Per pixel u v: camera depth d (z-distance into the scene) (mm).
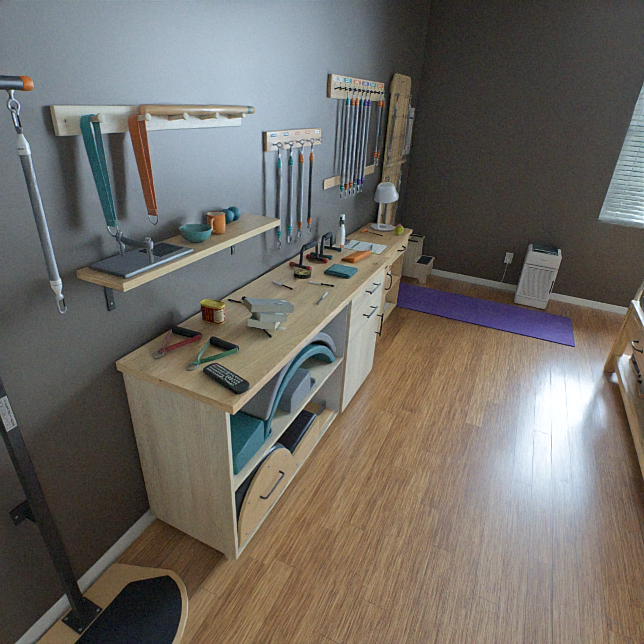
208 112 1575
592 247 4110
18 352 1189
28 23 1008
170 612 1565
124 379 1555
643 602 1694
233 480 1540
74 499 1497
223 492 1571
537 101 3835
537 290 4140
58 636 1470
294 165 2344
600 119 3688
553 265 3986
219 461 1502
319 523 1964
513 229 4356
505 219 4351
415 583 1734
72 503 1493
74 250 1272
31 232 1142
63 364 1331
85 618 1524
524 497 2150
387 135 3569
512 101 3918
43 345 1254
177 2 1384
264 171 2092
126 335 1540
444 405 2787
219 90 1668
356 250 2959
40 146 1108
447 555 1850
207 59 1569
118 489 1691
